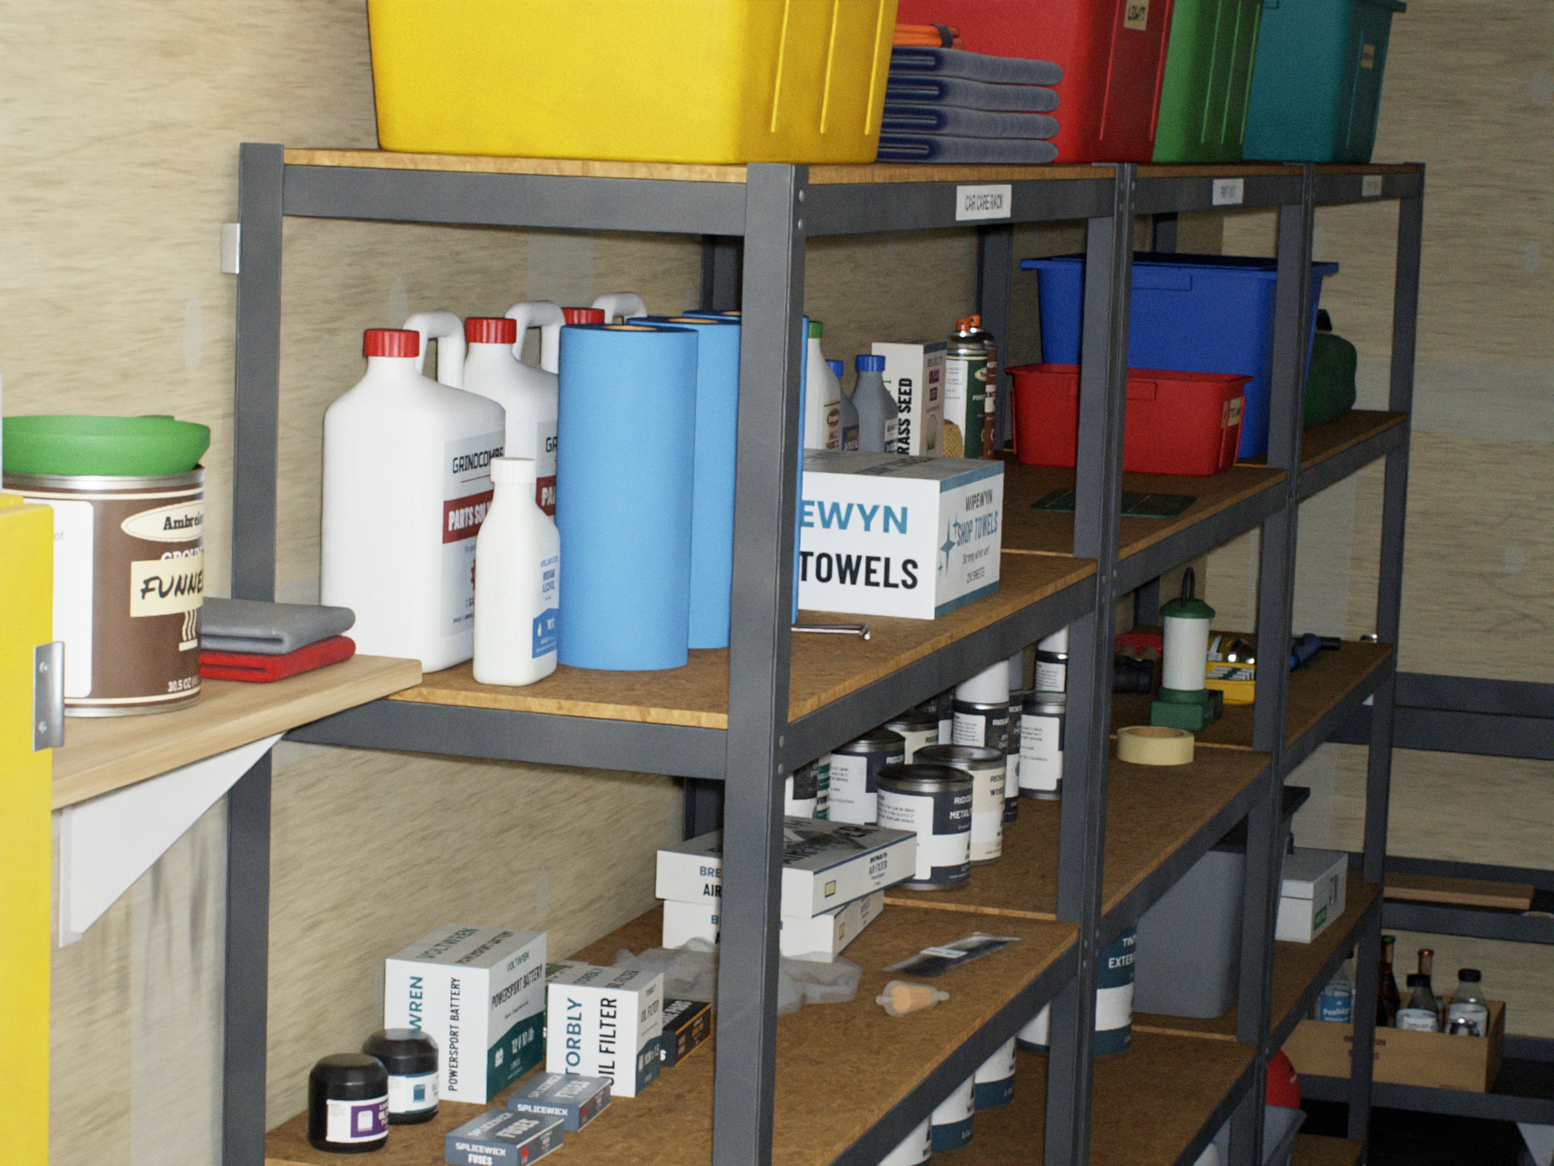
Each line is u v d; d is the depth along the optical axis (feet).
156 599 7.985
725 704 9.481
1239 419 16.553
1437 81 22.717
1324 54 18.772
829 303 14.970
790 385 9.203
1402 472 20.646
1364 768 23.321
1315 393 19.080
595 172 9.277
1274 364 16.772
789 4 9.605
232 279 9.674
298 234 10.046
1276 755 16.913
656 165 9.227
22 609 5.567
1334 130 18.881
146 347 9.232
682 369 9.965
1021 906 13.404
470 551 9.940
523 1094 10.299
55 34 8.665
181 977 9.676
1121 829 14.951
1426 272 22.865
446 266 11.069
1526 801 23.038
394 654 9.755
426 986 10.481
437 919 11.378
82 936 9.128
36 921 5.679
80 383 8.912
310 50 10.033
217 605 8.825
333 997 10.650
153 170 9.197
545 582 9.705
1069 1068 13.247
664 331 9.957
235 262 9.582
